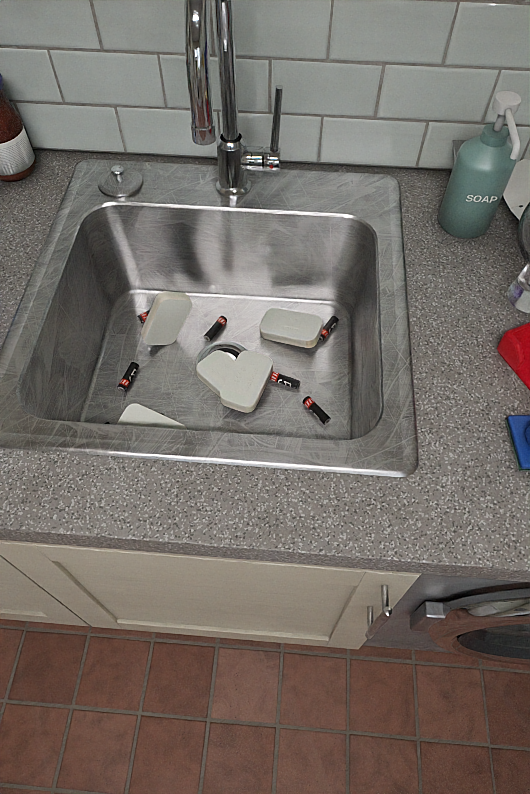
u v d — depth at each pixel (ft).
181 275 3.123
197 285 3.173
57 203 2.787
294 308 3.165
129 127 2.844
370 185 2.852
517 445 2.035
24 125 2.886
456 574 1.940
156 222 2.855
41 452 2.064
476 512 1.946
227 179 2.732
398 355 2.289
